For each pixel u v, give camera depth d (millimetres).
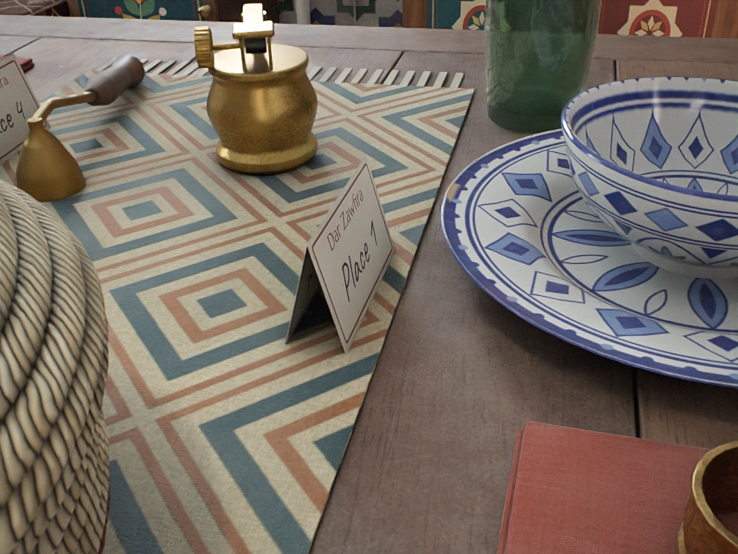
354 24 2526
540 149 456
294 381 321
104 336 192
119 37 749
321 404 309
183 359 335
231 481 277
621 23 1940
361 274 360
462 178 423
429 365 330
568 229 403
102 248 415
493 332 348
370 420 304
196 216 442
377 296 370
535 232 394
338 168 488
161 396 316
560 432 284
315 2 2542
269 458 286
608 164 328
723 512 251
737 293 352
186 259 403
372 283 371
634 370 330
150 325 357
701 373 288
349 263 348
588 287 359
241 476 279
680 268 365
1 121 516
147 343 345
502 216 395
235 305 368
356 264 356
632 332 314
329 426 299
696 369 291
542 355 333
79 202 461
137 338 349
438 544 255
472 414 305
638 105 412
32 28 785
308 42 716
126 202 459
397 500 270
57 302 187
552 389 315
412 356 335
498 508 266
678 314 340
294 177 479
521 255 365
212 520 263
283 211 443
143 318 361
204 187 472
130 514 266
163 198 462
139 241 420
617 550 241
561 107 521
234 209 447
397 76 633
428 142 517
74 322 182
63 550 171
